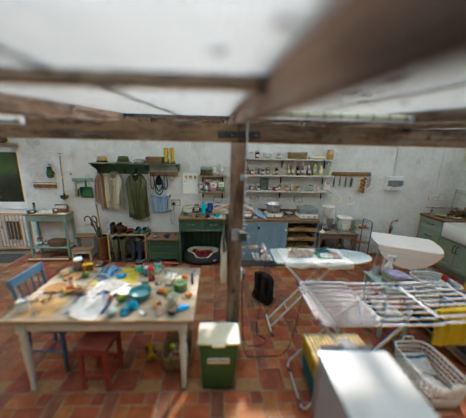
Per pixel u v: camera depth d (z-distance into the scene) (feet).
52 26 1.427
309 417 6.420
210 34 1.488
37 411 6.416
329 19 1.094
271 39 1.544
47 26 1.428
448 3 0.528
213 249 15.311
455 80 2.570
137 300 6.932
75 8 1.201
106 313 6.327
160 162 13.846
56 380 7.266
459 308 6.294
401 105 4.955
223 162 14.674
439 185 15.441
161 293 7.336
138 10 1.205
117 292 7.274
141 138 6.456
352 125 9.146
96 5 1.166
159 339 8.881
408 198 15.579
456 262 13.479
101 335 7.046
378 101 4.422
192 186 14.911
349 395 4.106
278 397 6.915
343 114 6.156
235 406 6.650
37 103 5.287
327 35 1.112
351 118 6.171
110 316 6.357
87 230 15.404
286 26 1.347
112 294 7.338
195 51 1.822
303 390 7.131
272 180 15.027
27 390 6.953
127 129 6.392
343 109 6.132
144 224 15.430
